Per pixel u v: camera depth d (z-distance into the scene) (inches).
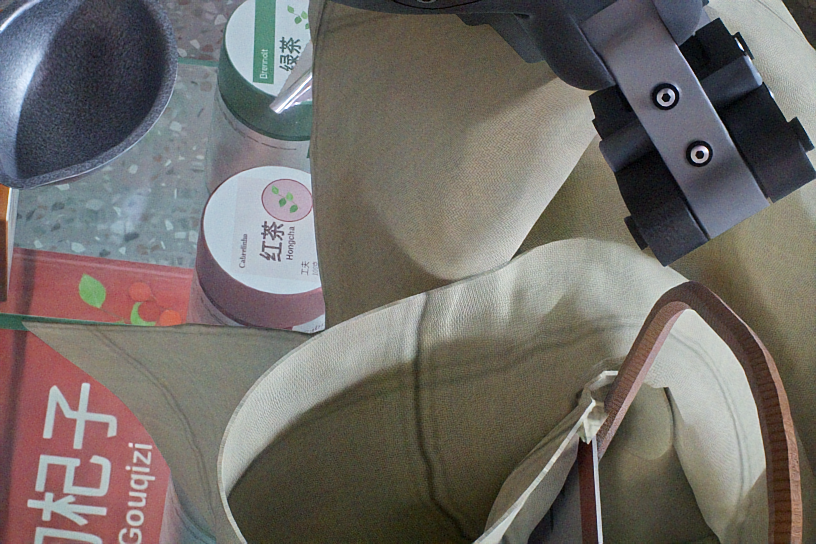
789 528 11.25
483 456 15.67
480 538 14.26
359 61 17.24
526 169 14.80
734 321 12.50
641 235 10.40
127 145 25.90
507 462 15.60
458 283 15.39
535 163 14.77
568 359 15.34
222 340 18.58
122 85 27.72
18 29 27.13
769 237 16.18
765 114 10.20
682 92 10.04
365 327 15.37
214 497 21.54
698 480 16.00
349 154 16.74
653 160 10.55
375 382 15.86
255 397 15.10
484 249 15.30
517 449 15.50
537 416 15.36
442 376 15.79
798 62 14.83
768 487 11.45
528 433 15.41
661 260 10.34
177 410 20.89
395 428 15.96
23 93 27.33
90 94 27.76
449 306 15.51
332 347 15.38
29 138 27.09
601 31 9.84
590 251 15.85
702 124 10.10
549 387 15.34
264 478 15.94
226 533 14.51
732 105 10.56
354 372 15.72
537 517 15.83
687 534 18.90
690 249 10.37
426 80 16.05
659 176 10.32
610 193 16.28
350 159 16.70
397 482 16.09
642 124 10.10
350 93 17.10
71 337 19.79
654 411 15.53
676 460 17.19
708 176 10.18
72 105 27.67
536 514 15.78
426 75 16.12
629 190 10.38
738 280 16.75
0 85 26.97
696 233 10.27
